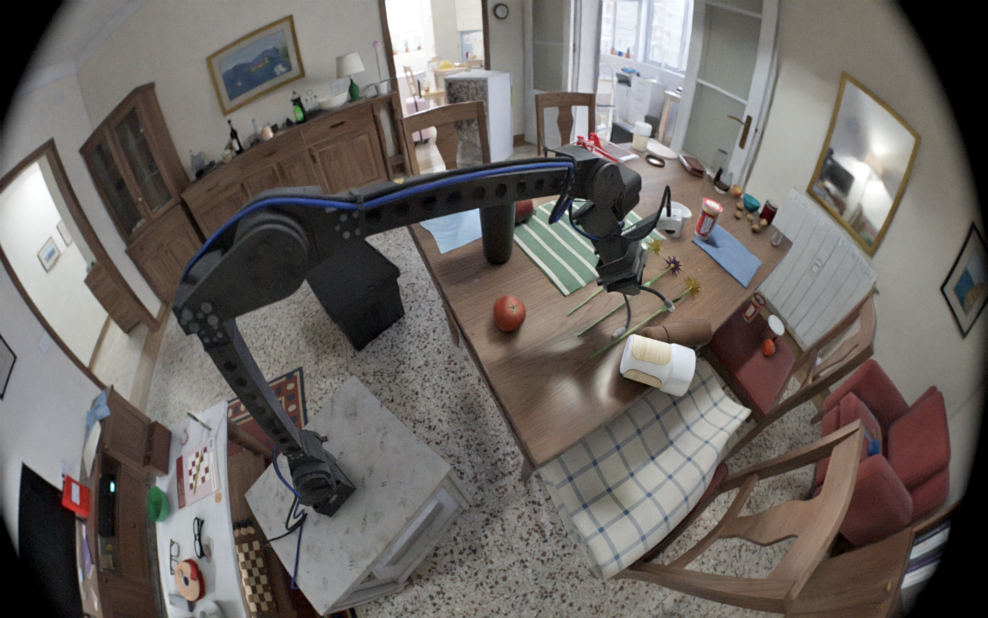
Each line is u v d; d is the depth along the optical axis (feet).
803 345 3.598
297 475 1.277
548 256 2.310
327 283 4.635
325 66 5.895
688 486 1.673
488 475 3.622
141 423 3.281
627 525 1.609
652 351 1.455
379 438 2.009
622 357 1.682
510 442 3.882
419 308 5.449
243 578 2.113
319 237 0.724
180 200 5.069
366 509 1.691
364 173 7.485
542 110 4.374
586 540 1.628
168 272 5.757
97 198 2.865
